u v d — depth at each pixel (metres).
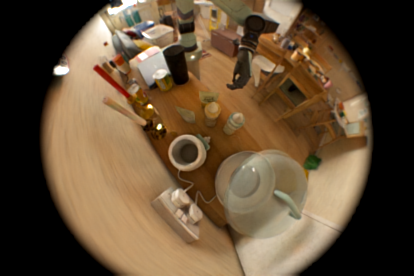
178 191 0.231
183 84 0.497
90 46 0.214
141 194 0.176
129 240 0.076
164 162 0.413
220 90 1.421
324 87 0.637
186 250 0.136
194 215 0.200
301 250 0.110
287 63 0.746
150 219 0.143
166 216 0.173
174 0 1.301
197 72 0.855
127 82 0.518
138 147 0.304
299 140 1.268
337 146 0.826
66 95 0.085
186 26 0.402
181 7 0.242
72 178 0.060
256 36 0.197
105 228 0.062
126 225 0.092
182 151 0.403
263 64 1.016
